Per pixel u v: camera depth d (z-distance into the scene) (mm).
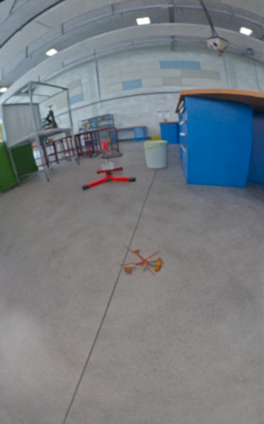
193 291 477
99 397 180
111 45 4179
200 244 677
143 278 558
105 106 7460
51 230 909
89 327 392
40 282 551
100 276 582
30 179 2735
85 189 1490
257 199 998
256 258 531
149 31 2525
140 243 735
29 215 1154
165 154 1874
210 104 874
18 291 495
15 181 2404
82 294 508
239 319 336
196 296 457
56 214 1098
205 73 4931
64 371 242
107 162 1716
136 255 669
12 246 783
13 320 365
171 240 729
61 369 246
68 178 2056
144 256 659
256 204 931
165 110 7006
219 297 431
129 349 326
